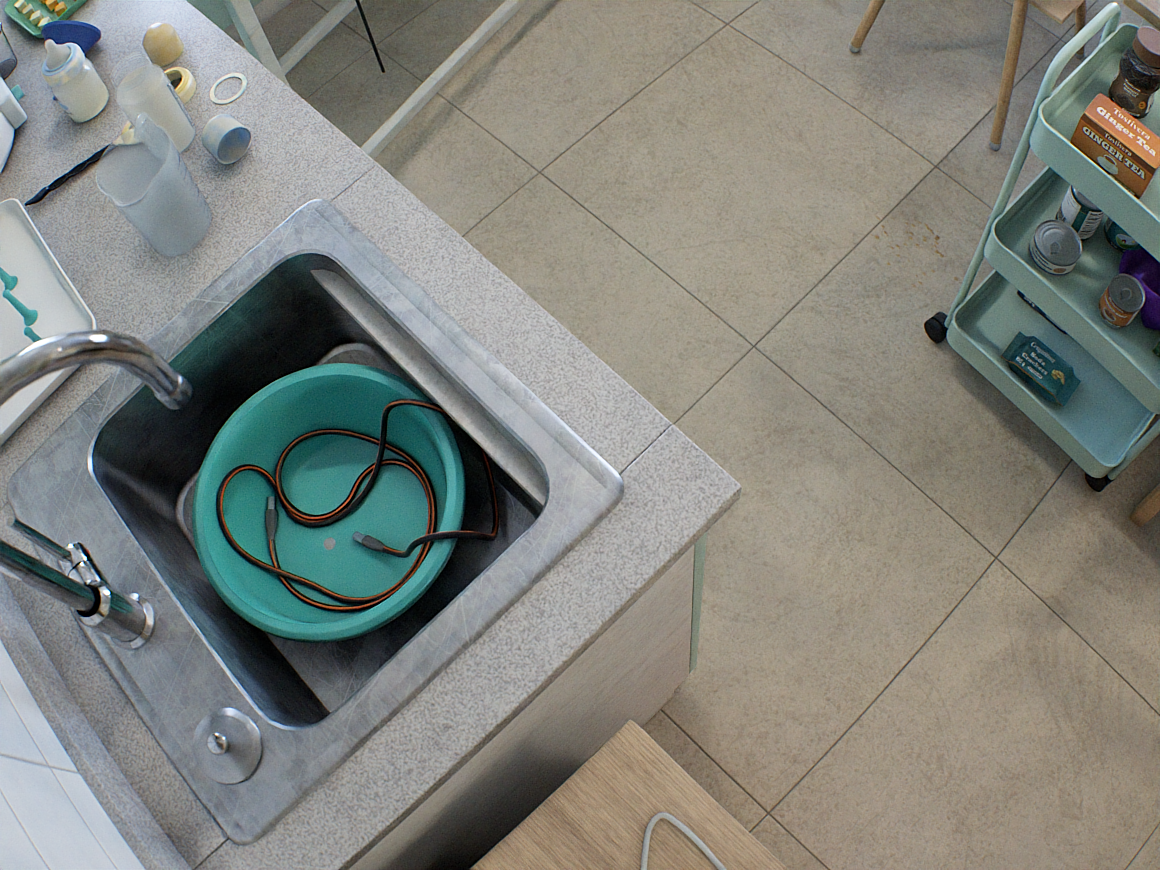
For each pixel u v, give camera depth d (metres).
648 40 2.213
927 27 2.165
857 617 1.660
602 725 1.240
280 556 1.049
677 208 2.018
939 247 1.925
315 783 0.785
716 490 0.855
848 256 1.936
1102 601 1.612
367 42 2.307
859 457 1.772
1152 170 1.124
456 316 0.949
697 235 1.988
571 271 1.984
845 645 1.643
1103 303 1.409
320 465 1.086
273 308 1.032
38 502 0.916
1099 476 1.604
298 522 1.056
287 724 0.832
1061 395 1.660
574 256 1.997
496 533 0.987
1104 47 1.229
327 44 2.322
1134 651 1.567
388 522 1.052
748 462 1.791
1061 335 1.730
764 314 1.904
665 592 0.928
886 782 1.543
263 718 0.812
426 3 2.341
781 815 1.543
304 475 1.083
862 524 1.723
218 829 0.777
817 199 1.996
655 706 1.518
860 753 1.568
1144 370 1.388
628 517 0.854
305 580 1.028
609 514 0.857
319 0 2.396
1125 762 1.490
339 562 1.040
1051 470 1.720
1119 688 1.545
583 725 1.127
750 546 1.730
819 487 1.759
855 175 2.011
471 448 1.078
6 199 1.093
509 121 2.154
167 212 1.043
